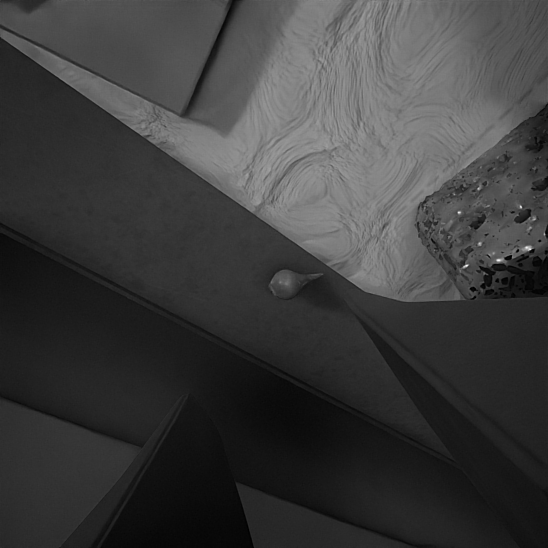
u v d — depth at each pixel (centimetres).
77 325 24.5
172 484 7.4
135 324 27.7
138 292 23.3
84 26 15.0
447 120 19.0
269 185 20.0
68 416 20.5
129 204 20.1
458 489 41.5
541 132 17.6
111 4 14.7
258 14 16.1
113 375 23.8
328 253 22.5
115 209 20.1
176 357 28.1
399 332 5.7
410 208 21.3
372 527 29.4
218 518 7.9
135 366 25.3
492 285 15.9
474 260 16.3
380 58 17.3
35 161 18.6
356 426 37.1
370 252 22.6
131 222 20.6
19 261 24.9
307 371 27.5
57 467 17.3
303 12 16.2
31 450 17.1
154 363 26.5
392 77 17.8
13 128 17.7
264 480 25.9
